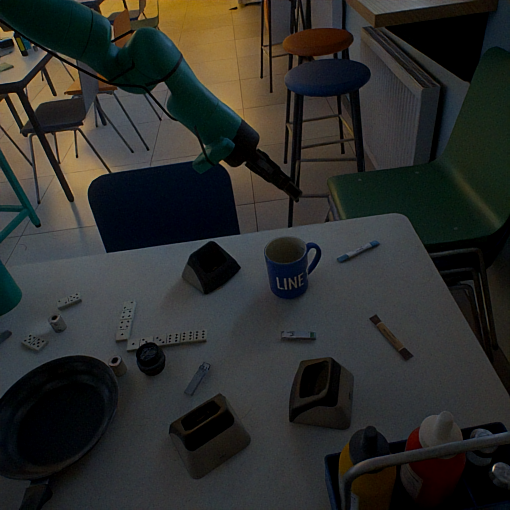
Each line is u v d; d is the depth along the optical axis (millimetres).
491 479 495
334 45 1982
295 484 592
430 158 1821
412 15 1206
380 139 2165
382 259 906
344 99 3208
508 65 1124
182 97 658
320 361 675
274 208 2361
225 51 4636
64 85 4354
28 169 3033
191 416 655
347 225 1004
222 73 4114
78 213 2535
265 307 840
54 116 2528
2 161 2187
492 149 1186
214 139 704
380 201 1319
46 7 533
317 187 2471
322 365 675
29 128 2422
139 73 632
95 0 3614
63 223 2473
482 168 1227
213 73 4142
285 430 651
